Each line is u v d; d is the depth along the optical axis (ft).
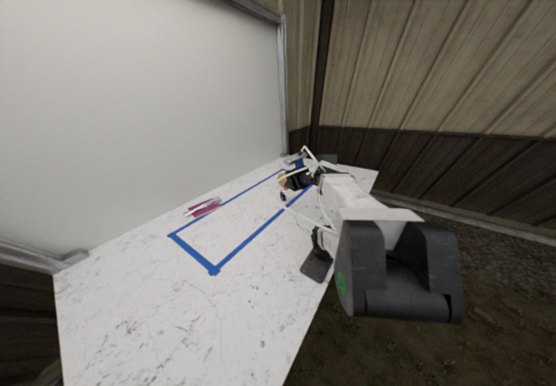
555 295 2.698
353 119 4.394
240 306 1.169
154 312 1.159
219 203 2.354
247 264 1.464
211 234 1.813
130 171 1.690
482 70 2.716
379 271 0.434
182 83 1.738
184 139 1.998
